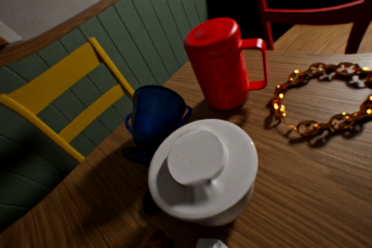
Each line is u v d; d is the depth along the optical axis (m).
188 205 0.172
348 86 0.307
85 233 0.292
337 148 0.247
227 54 0.279
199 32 0.301
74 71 0.710
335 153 0.244
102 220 0.298
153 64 1.271
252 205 0.239
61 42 0.883
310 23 0.704
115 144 0.419
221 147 0.190
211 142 0.199
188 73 0.519
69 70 0.697
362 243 0.187
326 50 0.829
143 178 0.328
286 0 2.295
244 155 0.187
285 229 0.208
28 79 0.838
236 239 0.219
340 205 0.206
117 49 1.084
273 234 0.209
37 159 0.950
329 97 0.306
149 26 1.176
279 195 0.235
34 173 0.959
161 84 1.361
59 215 0.336
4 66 0.789
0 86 0.795
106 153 0.409
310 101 0.315
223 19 0.300
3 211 0.941
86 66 0.734
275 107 0.310
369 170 0.220
